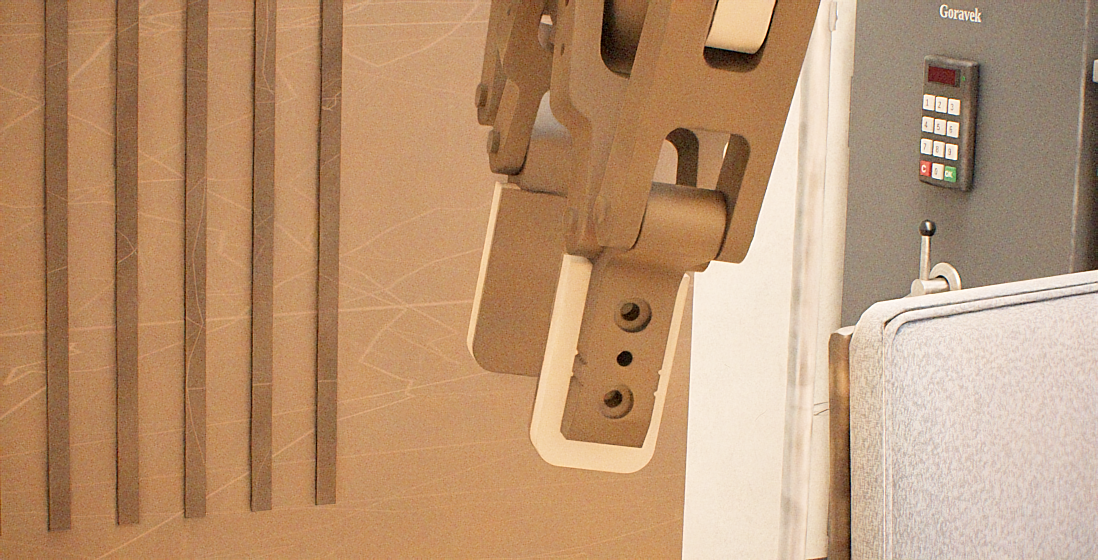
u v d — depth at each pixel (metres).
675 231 0.416
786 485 2.813
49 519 0.695
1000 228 3.264
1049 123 3.156
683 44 0.400
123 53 0.677
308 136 0.708
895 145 3.461
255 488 0.720
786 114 0.408
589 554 0.778
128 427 0.699
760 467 3.661
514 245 0.499
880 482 1.377
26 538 0.694
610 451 0.452
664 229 0.415
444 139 0.728
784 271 3.612
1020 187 3.220
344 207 0.718
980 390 1.410
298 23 0.700
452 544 0.755
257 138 0.699
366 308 0.727
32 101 0.670
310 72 0.705
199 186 0.695
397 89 0.718
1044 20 3.149
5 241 0.675
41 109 0.672
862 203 3.543
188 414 0.707
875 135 3.502
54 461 0.691
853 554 1.396
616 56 0.442
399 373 0.736
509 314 0.503
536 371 0.507
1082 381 1.472
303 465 0.728
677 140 0.445
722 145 0.438
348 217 0.719
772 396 3.646
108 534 0.705
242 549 0.725
